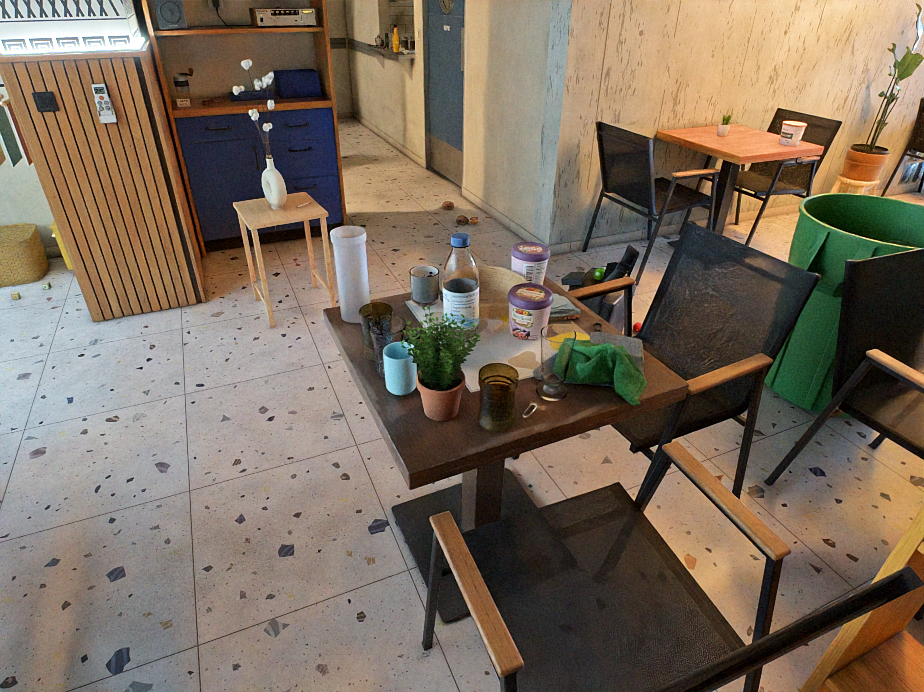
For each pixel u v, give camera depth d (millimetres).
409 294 1631
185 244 2939
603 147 3381
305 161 3619
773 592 1042
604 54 3177
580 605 1151
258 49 3515
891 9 3891
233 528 1830
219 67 3477
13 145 2670
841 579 1691
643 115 3489
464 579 953
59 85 2387
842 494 1982
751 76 3681
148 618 1563
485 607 910
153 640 1510
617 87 3317
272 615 1578
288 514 1883
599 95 3294
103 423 2257
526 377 1288
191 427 2245
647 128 3550
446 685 1425
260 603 1608
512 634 1091
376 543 1790
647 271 3538
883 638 1101
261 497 1944
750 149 3195
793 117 3713
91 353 2684
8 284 3264
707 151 3251
